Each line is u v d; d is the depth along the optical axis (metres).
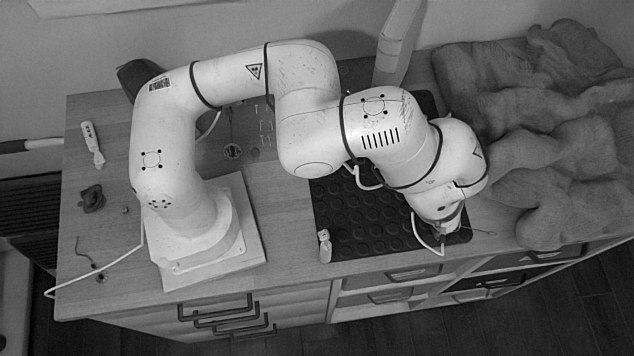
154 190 0.559
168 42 0.858
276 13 0.832
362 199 0.857
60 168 1.232
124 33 0.822
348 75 0.963
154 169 0.556
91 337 1.672
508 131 0.848
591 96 0.868
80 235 0.838
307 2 0.819
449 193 0.663
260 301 1.003
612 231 0.835
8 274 1.659
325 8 0.838
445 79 0.931
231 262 0.799
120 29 0.812
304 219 0.846
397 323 1.684
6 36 0.788
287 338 1.667
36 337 1.674
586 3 0.935
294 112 0.516
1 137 1.060
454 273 1.119
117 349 1.657
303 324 1.563
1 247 1.648
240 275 0.809
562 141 0.818
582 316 1.690
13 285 1.644
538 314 1.693
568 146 0.807
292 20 0.854
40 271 1.763
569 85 0.932
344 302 1.284
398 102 0.480
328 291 1.017
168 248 0.732
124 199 0.863
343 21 0.877
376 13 0.870
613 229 0.836
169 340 1.667
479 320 1.686
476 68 0.942
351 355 1.644
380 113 0.478
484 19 0.933
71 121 0.926
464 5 0.886
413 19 0.744
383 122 0.477
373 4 0.847
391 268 0.813
